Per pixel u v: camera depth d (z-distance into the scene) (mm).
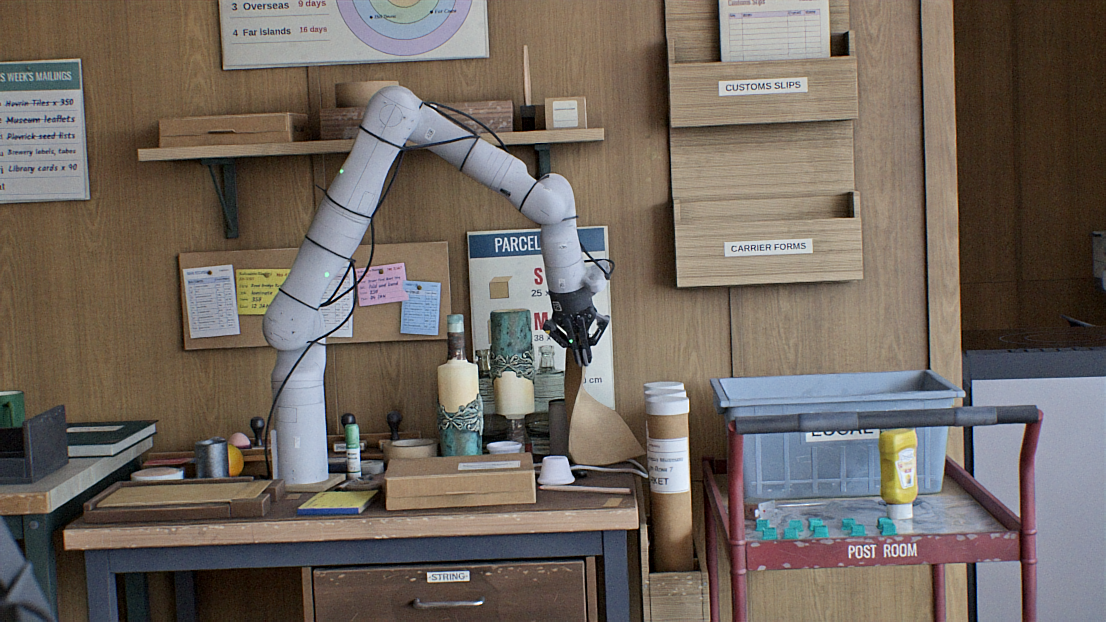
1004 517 2962
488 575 3035
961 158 8347
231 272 3645
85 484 3214
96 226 3664
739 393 3531
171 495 3103
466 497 3033
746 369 3649
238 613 3727
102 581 3052
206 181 3648
